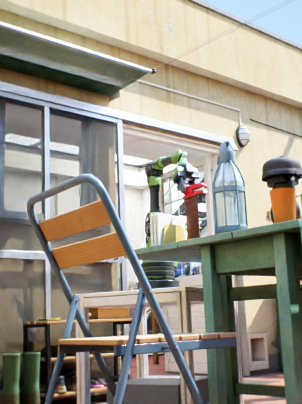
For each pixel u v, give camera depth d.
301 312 2.179
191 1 5.450
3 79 4.159
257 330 5.436
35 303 4.016
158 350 1.438
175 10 5.287
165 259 2.249
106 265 4.457
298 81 6.385
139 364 2.806
